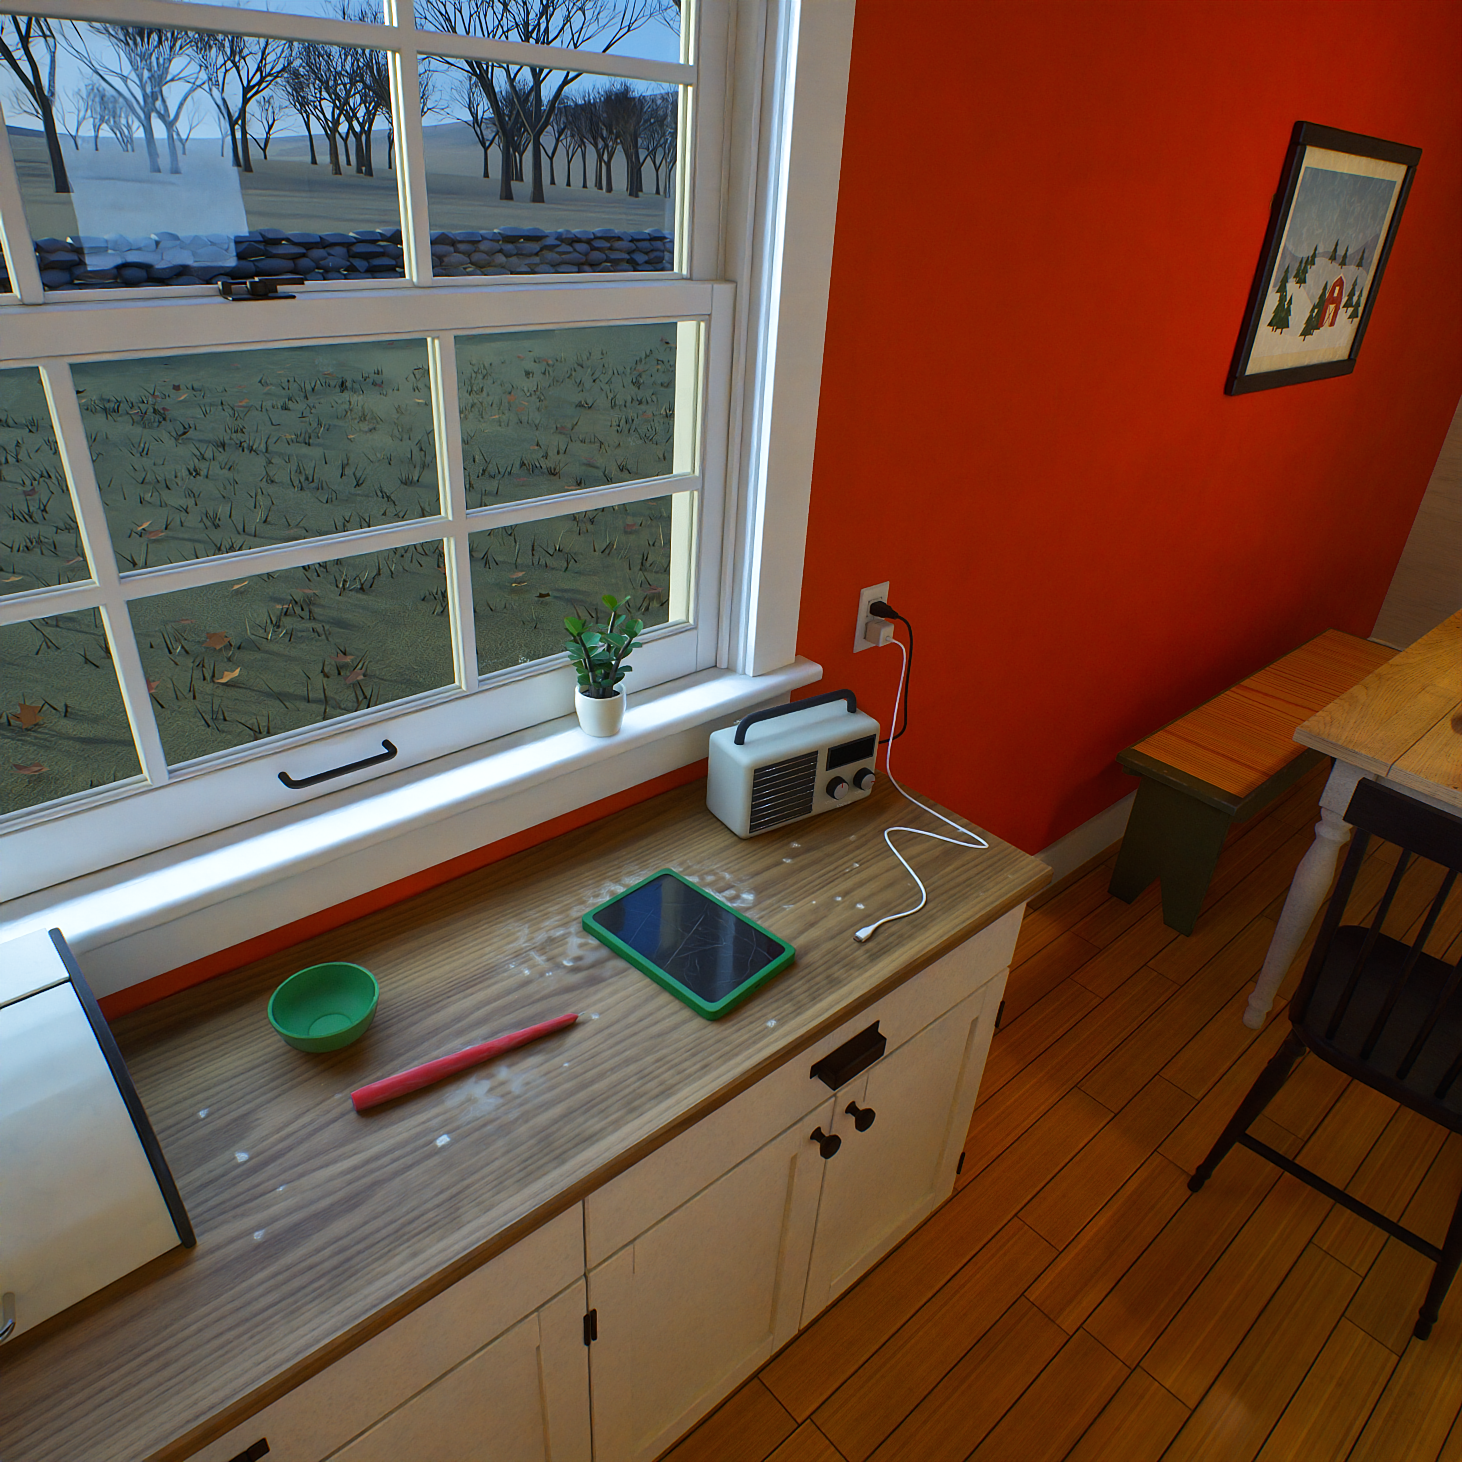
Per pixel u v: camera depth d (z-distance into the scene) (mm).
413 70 966
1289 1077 2119
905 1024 1302
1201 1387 1546
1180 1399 1529
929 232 1406
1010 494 1811
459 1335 918
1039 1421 1494
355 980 1080
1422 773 1760
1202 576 2562
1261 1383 1554
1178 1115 2018
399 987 1121
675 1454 1431
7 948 881
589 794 1381
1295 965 2436
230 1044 1035
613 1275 1061
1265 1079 1715
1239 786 2291
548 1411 1088
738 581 1459
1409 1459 1459
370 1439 891
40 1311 764
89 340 845
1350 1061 1571
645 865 1342
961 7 1279
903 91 1272
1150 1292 1683
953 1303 1652
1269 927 2560
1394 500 3464
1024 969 2379
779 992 1147
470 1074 1020
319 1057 1028
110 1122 796
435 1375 918
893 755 1901
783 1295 1402
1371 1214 1641
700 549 1424
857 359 1412
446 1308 887
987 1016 1489
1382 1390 1561
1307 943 2511
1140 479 2124
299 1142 937
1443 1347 1612
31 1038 807
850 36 1162
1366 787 1369
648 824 1426
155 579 961
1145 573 2325
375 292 1012
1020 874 1368
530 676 1316
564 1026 1078
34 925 955
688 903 1254
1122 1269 1718
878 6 1193
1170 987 2348
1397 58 2160
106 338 853
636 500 1317
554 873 1317
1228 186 1893
